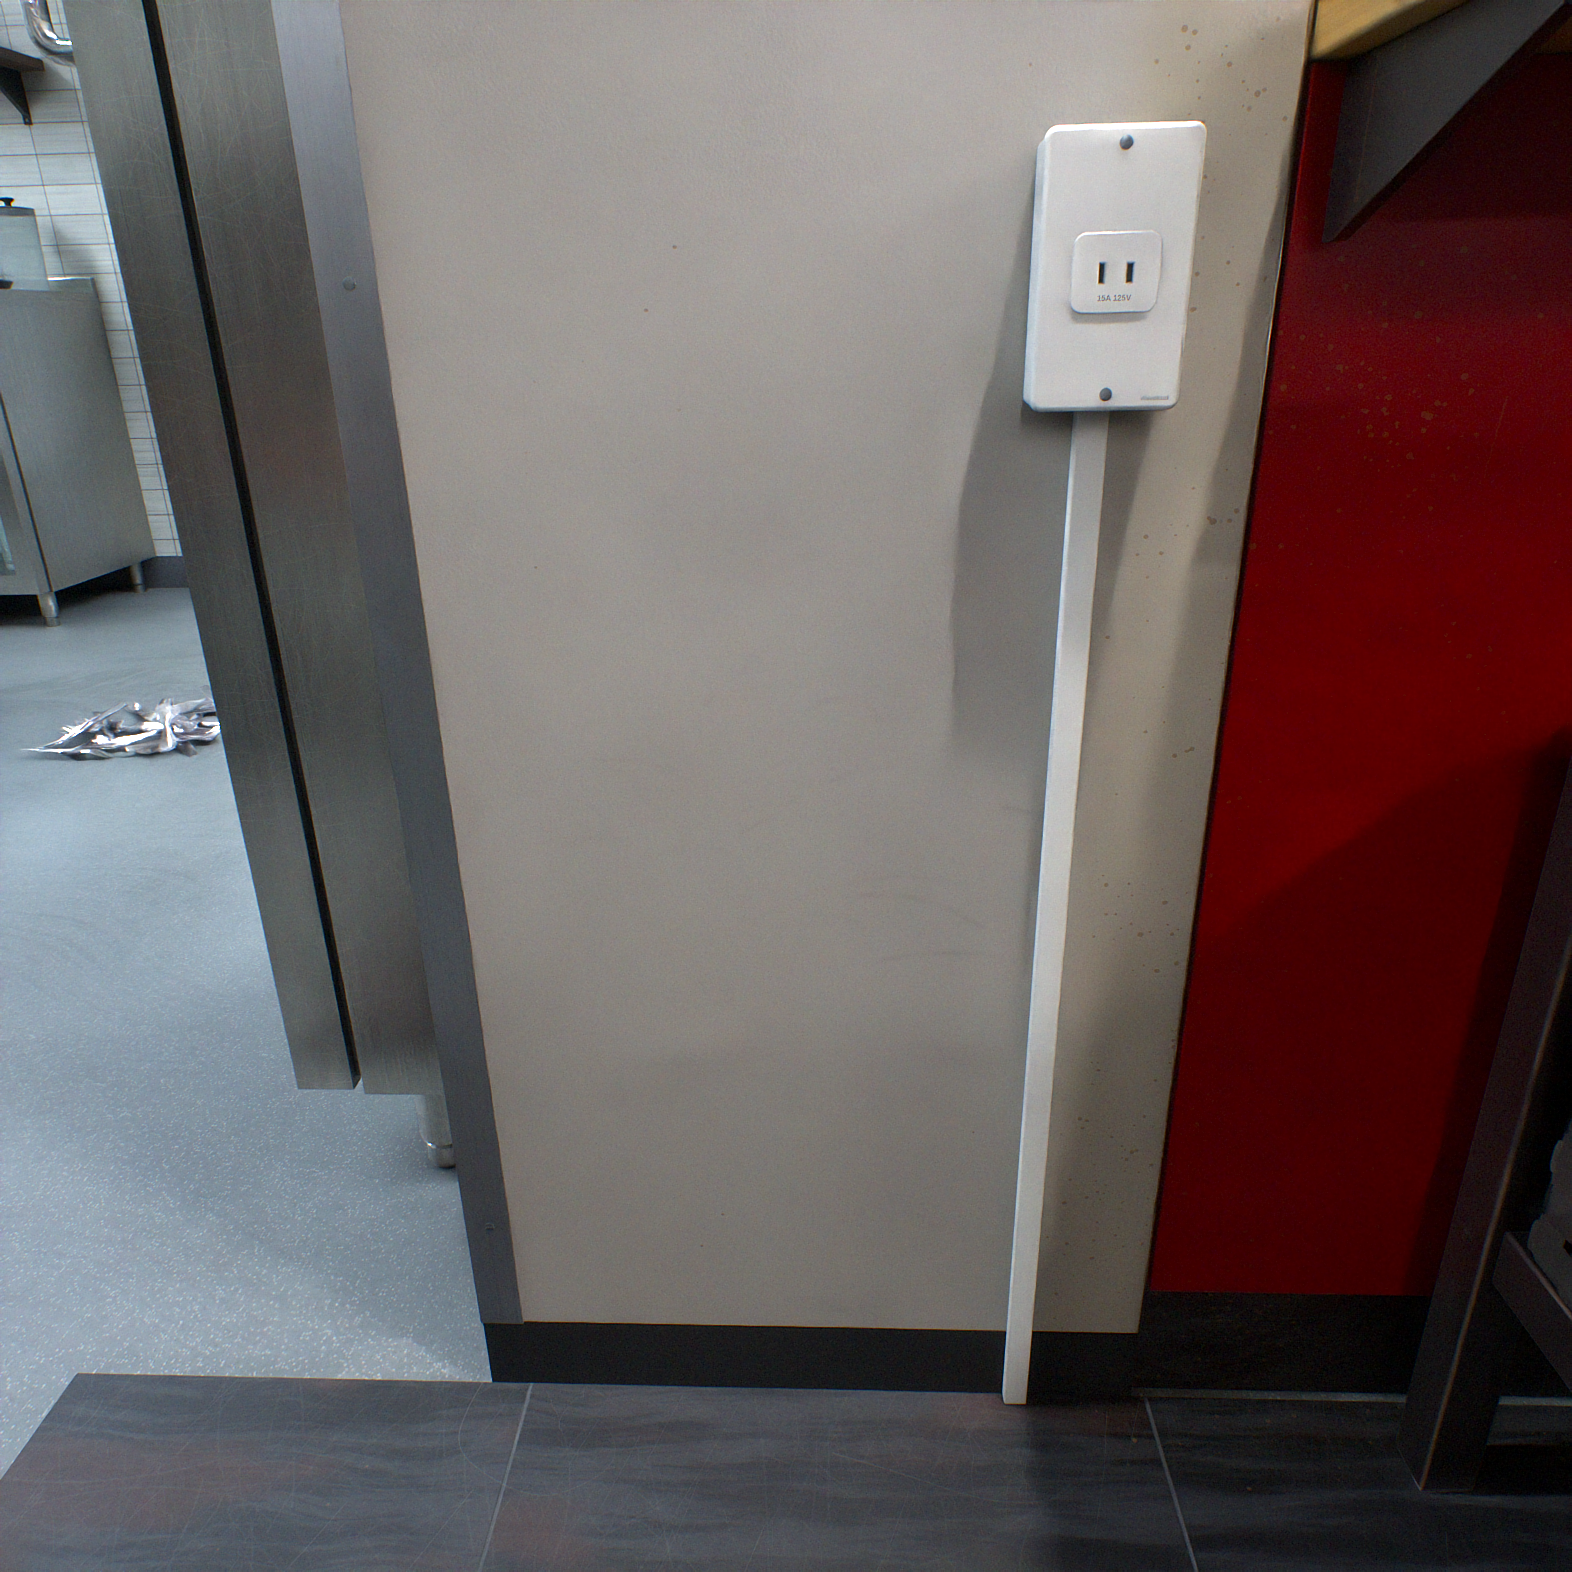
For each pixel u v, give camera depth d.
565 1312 0.824
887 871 0.680
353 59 0.533
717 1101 0.748
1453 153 0.528
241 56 0.705
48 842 1.789
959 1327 0.813
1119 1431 0.805
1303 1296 0.796
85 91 0.717
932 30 0.519
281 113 0.715
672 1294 0.813
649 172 0.545
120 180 0.736
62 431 3.111
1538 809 0.647
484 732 0.657
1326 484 0.586
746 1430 0.812
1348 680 0.624
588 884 0.692
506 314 0.572
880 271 0.557
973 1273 0.794
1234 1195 0.758
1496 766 0.639
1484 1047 0.707
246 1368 0.870
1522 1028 0.640
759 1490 0.770
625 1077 0.744
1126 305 0.527
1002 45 0.520
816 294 0.562
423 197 0.554
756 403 0.583
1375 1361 0.816
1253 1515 0.746
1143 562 0.605
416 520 0.613
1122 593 0.611
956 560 0.608
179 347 0.773
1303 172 0.534
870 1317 0.813
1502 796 0.645
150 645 2.921
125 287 0.760
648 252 0.559
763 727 0.649
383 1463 0.794
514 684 0.646
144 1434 0.819
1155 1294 0.801
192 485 0.808
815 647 0.630
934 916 0.690
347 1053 0.988
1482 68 0.409
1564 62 0.513
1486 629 0.610
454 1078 0.749
